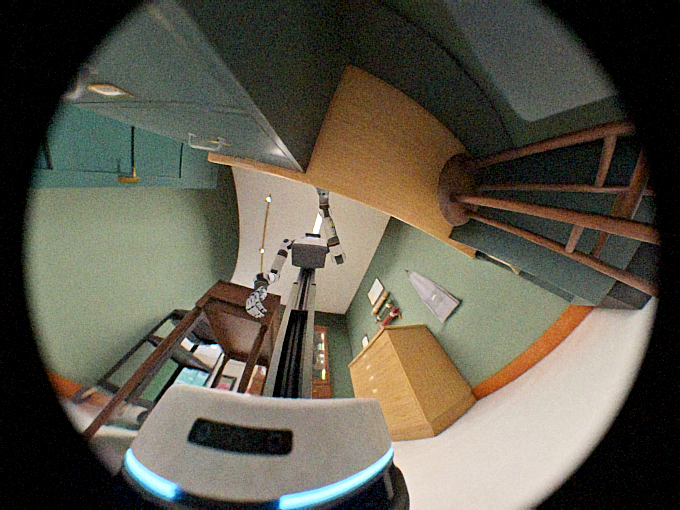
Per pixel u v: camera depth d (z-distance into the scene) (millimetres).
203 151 902
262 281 495
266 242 2534
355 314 3092
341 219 2591
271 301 785
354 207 2527
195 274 1303
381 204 615
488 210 511
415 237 1837
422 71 252
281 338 435
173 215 869
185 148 686
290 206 2330
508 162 387
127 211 423
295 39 71
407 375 663
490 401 336
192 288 1275
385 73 317
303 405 105
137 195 482
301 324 603
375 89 376
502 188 294
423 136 488
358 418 114
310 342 448
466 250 862
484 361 577
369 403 149
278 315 917
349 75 338
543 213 119
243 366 4913
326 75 214
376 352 1050
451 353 851
